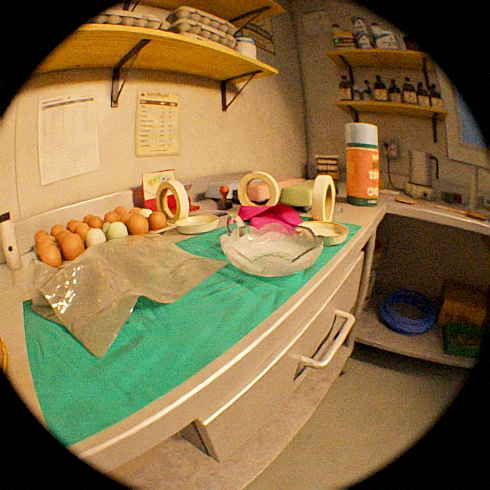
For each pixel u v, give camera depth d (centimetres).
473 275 96.2
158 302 27.3
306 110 148.2
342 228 44.9
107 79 54.5
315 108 143.4
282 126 130.9
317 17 108.1
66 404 11.7
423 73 82.3
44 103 41.2
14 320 20.3
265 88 113.1
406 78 81.7
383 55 83.1
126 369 16.9
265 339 21.7
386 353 110.9
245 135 108.7
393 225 133.2
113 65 52.2
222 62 67.6
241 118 104.4
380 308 117.5
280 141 131.7
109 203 65.8
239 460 52.1
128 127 66.1
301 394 78.0
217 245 44.8
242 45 73.1
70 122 50.3
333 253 38.3
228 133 100.3
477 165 78.4
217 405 18.2
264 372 22.1
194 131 86.6
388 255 140.4
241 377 19.9
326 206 54.9
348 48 96.0
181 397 14.8
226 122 98.0
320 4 100.0
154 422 12.6
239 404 19.6
